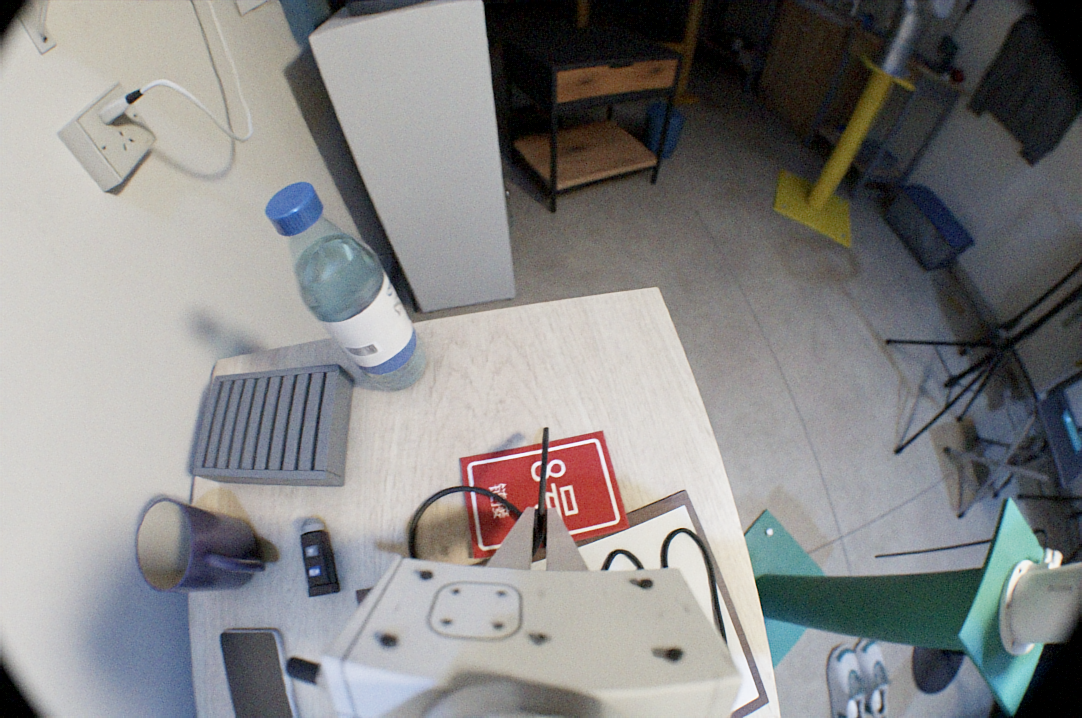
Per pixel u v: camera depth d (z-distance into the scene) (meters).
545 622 0.112
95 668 0.131
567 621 0.113
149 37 0.246
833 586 0.535
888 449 0.979
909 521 0.847
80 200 0.207
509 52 1.203
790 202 1.575
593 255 1.433
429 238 1.017
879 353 1.164
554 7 3.642
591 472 0.314
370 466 0.327
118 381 0.258
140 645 0.189
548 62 1.030
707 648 0.092
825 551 0.855
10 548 0.104
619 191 1.627
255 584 0.268
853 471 0.962
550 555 0.188
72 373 0.202
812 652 0.712
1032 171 0.736
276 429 0.307
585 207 1.575
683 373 0.360
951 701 0.483
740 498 0.967
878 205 1.624
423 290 1.205
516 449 0.329
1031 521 0.703
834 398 1.092
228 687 0.207
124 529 0.226
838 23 1.259
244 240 0.508
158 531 0.224
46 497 0.152
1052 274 0.756
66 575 0.146
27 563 0.114
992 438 0.921
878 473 0.945
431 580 0.136
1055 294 0.754
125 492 0.240
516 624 0.111
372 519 0.303
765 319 1.261
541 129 1.908
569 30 1.240
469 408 0.353
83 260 0.218
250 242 0.525
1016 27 0.479
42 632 0.101
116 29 0.193
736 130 1.948
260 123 0.540
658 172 1.701
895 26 0.726
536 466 0.320
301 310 0.684
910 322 1.226
